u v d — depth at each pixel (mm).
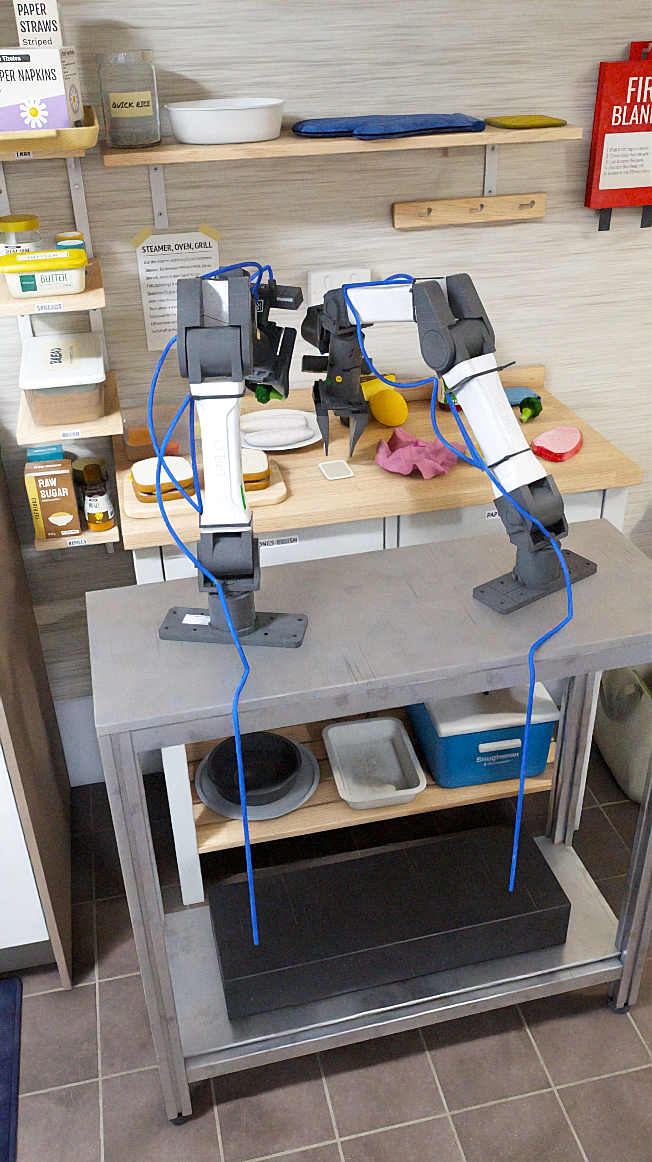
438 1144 1615
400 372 2025
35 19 1453
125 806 1292
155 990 1475
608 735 2321
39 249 1635
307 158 1779
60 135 1356
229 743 2189
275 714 1269
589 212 1945
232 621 1339
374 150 1622
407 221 1859
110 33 1616
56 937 1804
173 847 2189
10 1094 1701
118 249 1786
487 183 1868
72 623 2149
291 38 1678
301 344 1949
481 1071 1721
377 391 1936
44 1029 1812
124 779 1269
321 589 1470
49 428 1644
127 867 1336
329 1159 1599
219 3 1629
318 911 1711
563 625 1360
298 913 1709
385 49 1718
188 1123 1655
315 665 1306
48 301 1531
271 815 2038
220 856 2162
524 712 2051
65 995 1872
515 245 1945
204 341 1226
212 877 2112
